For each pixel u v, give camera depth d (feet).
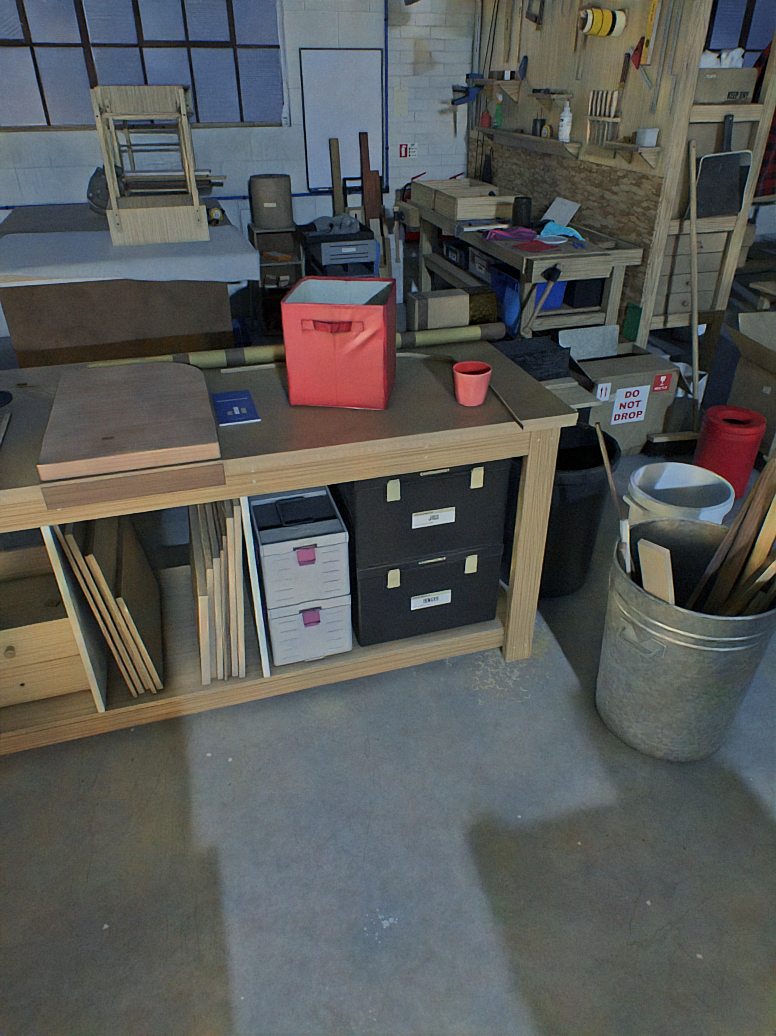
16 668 6.579
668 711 6.354
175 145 16.356
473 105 17.294
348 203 18.099
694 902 5.562
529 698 7.365
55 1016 4.891
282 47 16.198
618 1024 4.851
